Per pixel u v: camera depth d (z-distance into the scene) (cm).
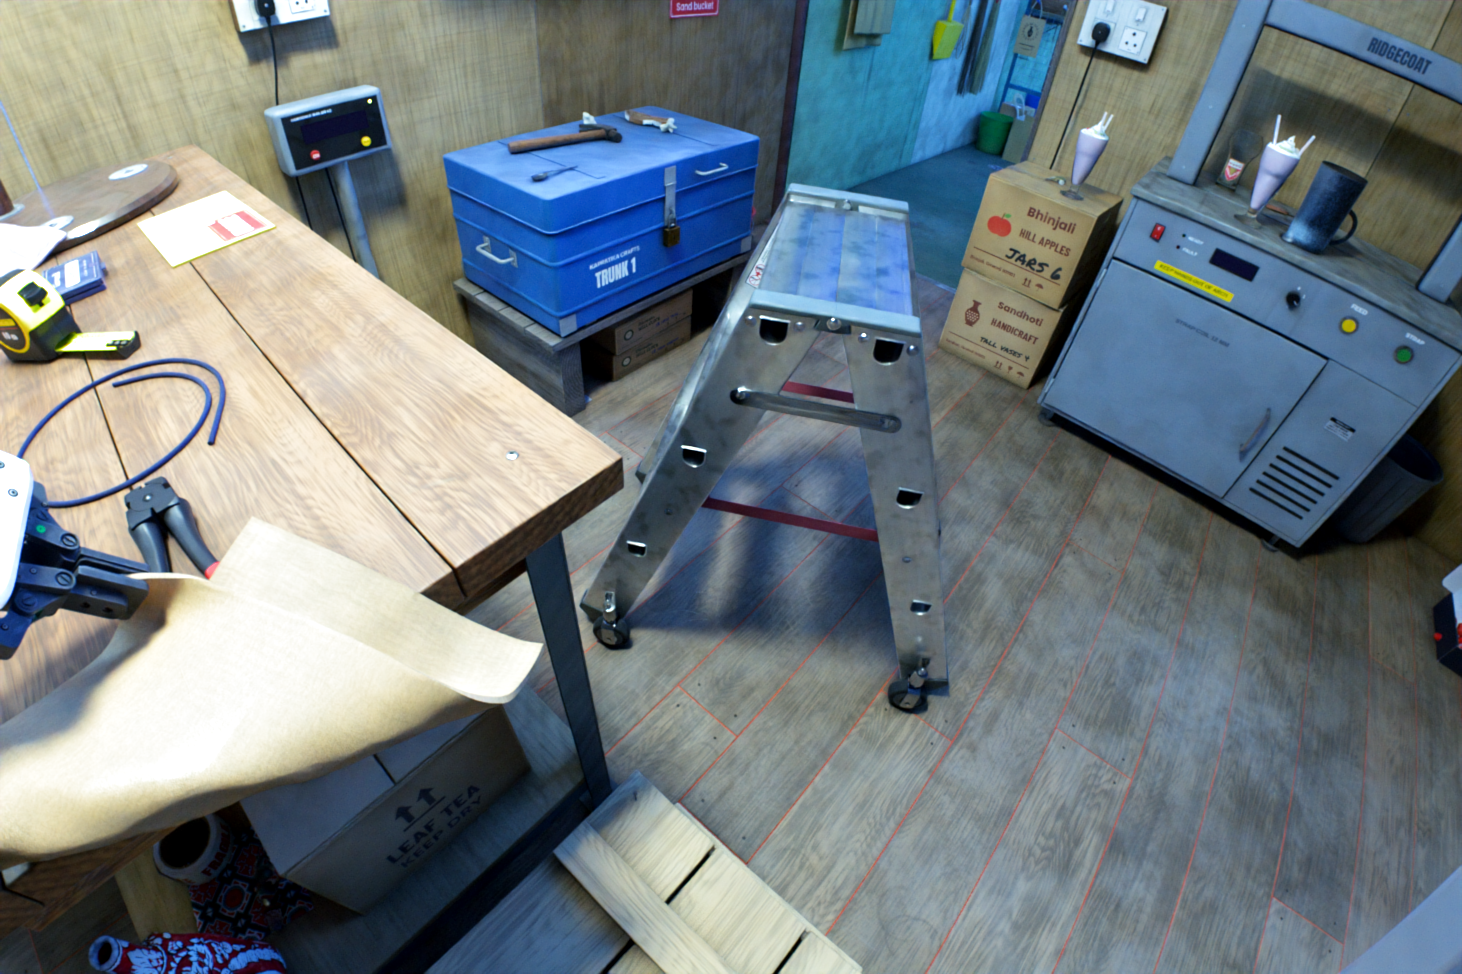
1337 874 93.4
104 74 88.3
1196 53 146.4
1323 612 138.9
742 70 216.7
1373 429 120.3
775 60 226.6
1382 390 115.4
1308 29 106.4
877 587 138.5
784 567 140.9
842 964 59.7
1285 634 133.7
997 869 97.3
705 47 197.9
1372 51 99.5
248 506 40.8
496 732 75.2
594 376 186.9
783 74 234.4
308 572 34.7
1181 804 105.0
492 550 40.6
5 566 22.5
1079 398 170.0
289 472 43.4
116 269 65.6
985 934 90.0
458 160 144.2
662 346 194.8
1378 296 107.6
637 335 182.3
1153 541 153.5
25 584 24.1
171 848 72.2
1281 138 142.6
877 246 87.9
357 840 63.0
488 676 36.7
